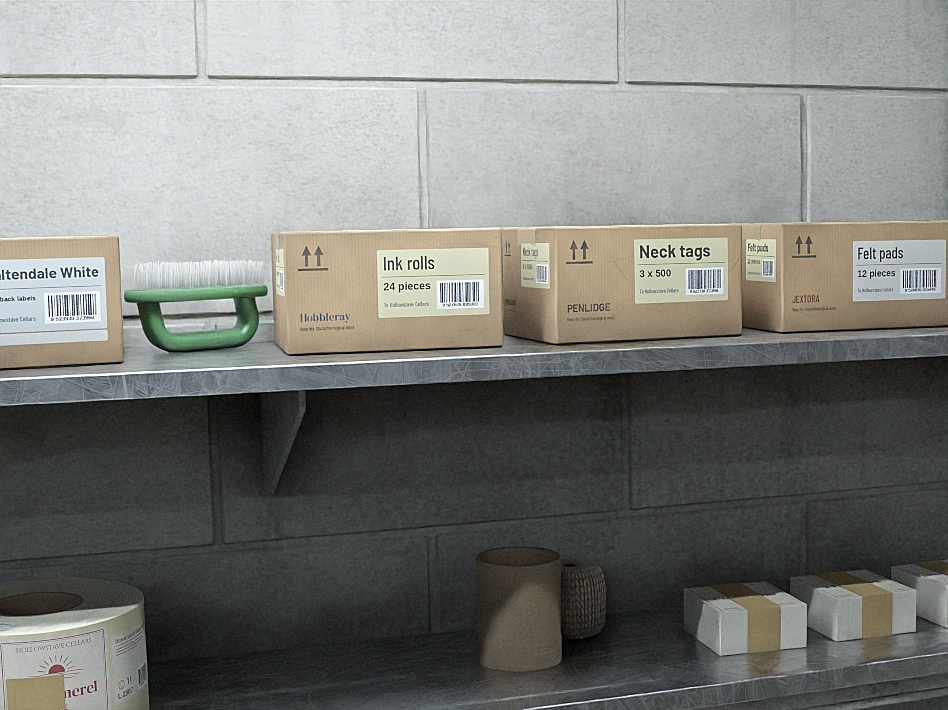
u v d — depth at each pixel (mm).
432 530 1457
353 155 1395
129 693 1181
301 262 1203
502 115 1438
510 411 1468
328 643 1429
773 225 1358
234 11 1347
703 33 1499
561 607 1411
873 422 1605
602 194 1479
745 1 1511
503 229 1383
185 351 1281
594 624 1422
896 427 1616
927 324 1392
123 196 1330
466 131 1428
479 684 1290
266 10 1356
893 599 1411
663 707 1261
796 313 1353
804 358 1275
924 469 1632
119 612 1175
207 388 1112
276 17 1360
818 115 1550
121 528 1356
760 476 1566
